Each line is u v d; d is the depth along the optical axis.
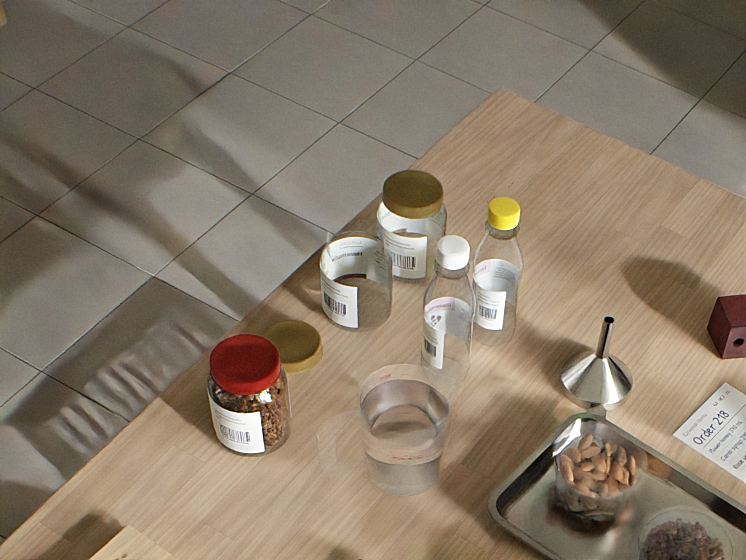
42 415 2.294
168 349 2.421
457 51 3.100
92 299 2.476
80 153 2.727
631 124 3.003
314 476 1.214
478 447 1.258
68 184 2.665
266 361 1.156
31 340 2.396
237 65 2.970
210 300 2.509
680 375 1.347
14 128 2.754
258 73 2.960
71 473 2.226
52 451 2.249
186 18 3.063
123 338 2.424
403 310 1.357
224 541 1.160
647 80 3.118
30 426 2.276
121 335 2.428
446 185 1.486
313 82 2.962
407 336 1.336
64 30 2.985
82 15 3.029
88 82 2.876
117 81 2.888
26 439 2.258
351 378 1.292
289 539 1.169
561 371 1.316
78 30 2.991
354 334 1.329
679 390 1.335
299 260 2.603
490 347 1.340
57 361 2.373
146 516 1.166
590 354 1.295
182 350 2.423
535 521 1.210
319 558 1.161
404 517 1.198
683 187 1.534
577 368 1.299
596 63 3.136
